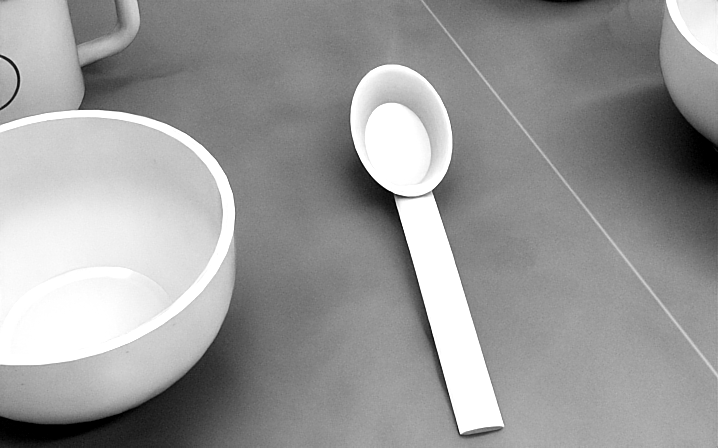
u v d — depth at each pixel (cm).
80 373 29.2
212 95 44.5
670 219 39.8
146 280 36.9
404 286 37.7
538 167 41.6
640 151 42.2
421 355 35.8
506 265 38.3
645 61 45.8
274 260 38.5
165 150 35.1
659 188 40.8
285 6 48.5
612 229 39.5
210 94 44.5
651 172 41.4
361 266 38.3
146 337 29.4
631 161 41.8
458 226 39.6
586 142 42.5
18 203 36.3
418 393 34.8
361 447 33.5
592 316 36.8
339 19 47.8
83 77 44.3
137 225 37.0
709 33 43.5
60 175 36.4
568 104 44.0
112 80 45.1
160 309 36.1
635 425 34.0
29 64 40.1
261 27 47.4
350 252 38.8
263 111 43.8
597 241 39.1
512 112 43.7
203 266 35.5
